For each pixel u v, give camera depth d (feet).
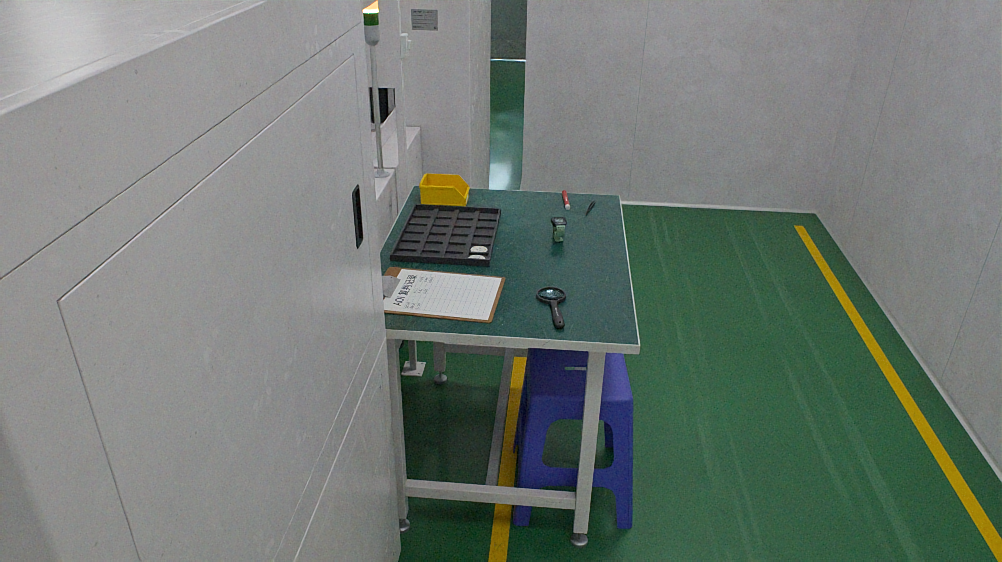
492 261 6.734
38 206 1.709
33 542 1.826
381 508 5.601
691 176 13.832
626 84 13.126
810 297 11.154
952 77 9.380
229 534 2.869
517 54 24.473
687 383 9.245
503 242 7.078
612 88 13.183
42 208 1.723
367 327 4.852
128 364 2.112
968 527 7.267
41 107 1.700
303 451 3.698
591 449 6.403
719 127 13.342
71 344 1.860
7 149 1.603
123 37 2.259
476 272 6.548
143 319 2.177
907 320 10.200
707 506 7.462
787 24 12.404
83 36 2.264
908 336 10.145
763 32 12.499
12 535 1.820
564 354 7.181
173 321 2.351
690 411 8.768
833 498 7.580
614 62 12.963
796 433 8.450
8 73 1.860
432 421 8.549
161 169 2.229
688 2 12.381
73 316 1.857
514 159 16.253
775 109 13.097
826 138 13.260
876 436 8.423
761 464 8.001
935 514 7.409
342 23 3.941
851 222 12.320
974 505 7.520
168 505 2.385
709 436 8.385
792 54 12.626
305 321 3.617
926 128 9.973
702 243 12.719
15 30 2.330
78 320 1.877
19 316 1.668
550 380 6.814
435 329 5.733
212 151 2.549
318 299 3.799
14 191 1.631
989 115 8.520
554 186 14.179
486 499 6.827
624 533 7.145
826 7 12.223
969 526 7.279
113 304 2.023
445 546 6.980
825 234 13.100
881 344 10.068
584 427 6.294
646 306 10.861
